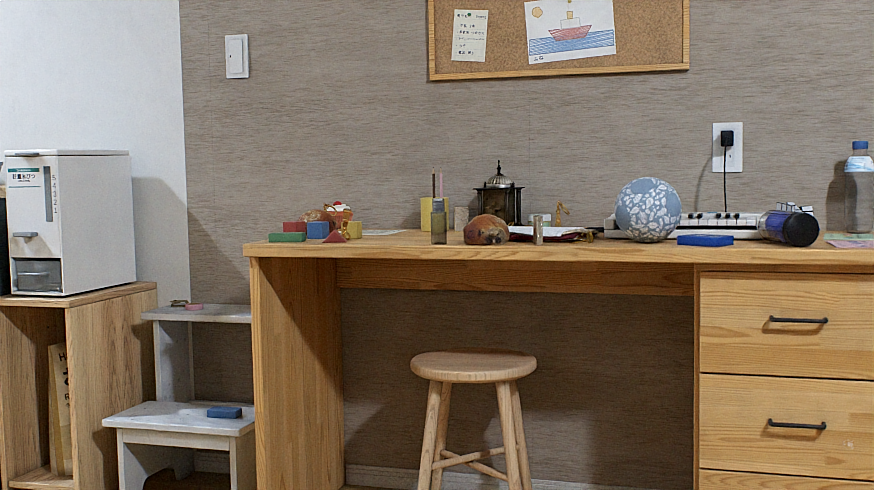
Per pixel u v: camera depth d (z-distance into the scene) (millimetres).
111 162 2811
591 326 2577
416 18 2646
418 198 2689
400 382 2752
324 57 2735
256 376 2352
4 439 2692
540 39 2536
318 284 2640
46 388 2848
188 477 2909
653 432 2552
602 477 2603
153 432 2585
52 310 2869
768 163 2410
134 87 2925
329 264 2707
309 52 2747
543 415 2636
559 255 2076
